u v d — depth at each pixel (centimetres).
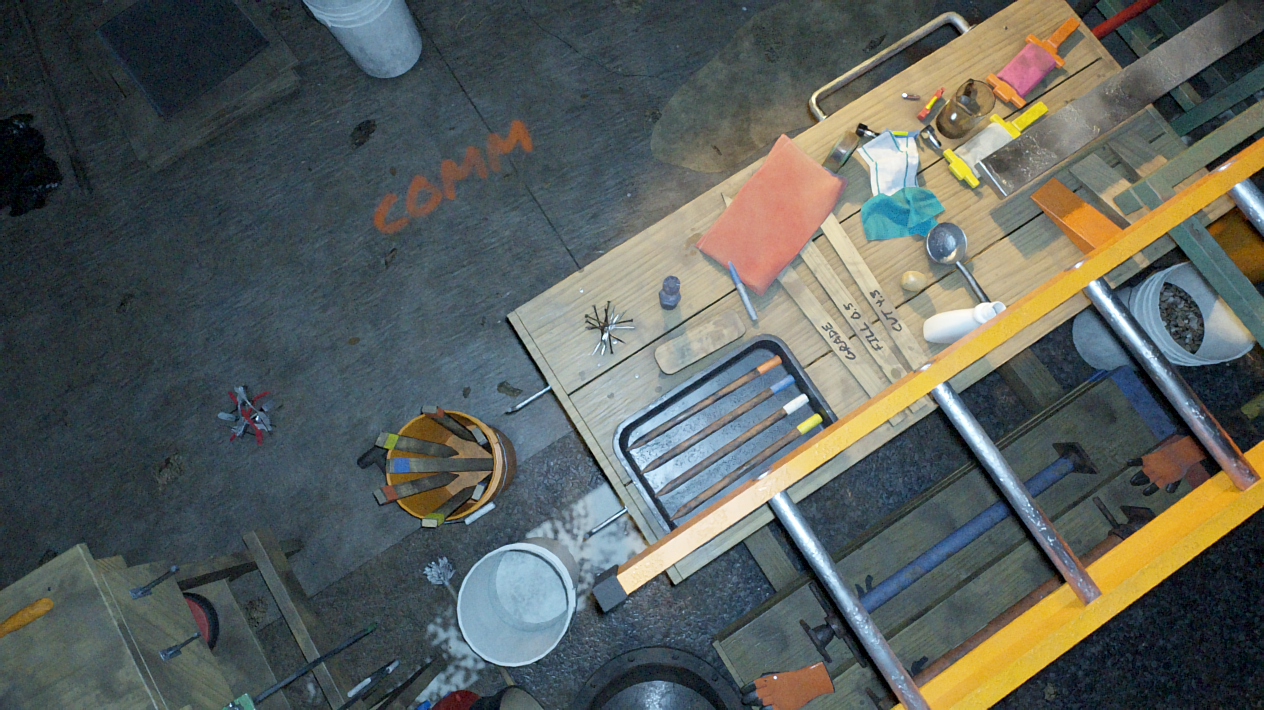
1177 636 189.8
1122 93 122.7
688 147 215.4
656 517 112.9
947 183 128.4
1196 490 93.6
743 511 85.7
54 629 114.6
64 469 198.1
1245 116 107.0
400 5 199.7
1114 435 179.5
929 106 129.3
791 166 127.7
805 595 172.5
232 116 212.6
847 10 223.8
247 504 196.3
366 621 190.7
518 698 167.3
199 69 208.1
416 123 217.0
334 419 200.6
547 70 220.2
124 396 201.8
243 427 200.2
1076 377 202.6
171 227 210.9
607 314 124.0
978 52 133.1
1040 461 178.3
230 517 195.7
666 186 213.2
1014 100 129.6
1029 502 88.3
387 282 207.9
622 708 174.2
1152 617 190.7
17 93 218.9
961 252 123.6
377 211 211.7
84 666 113.6
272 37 211.8
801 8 223.9
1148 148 128.1
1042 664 82.6
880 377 122.0
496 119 217.2
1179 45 124.3
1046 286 93.8
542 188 213.1
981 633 165.0
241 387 196.2
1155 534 92.5
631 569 84.5
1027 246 126.2
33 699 112.7
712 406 120.6
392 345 204.4
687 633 190.1
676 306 124.0
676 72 220.0
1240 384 202.2
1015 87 129.1
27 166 212.8
